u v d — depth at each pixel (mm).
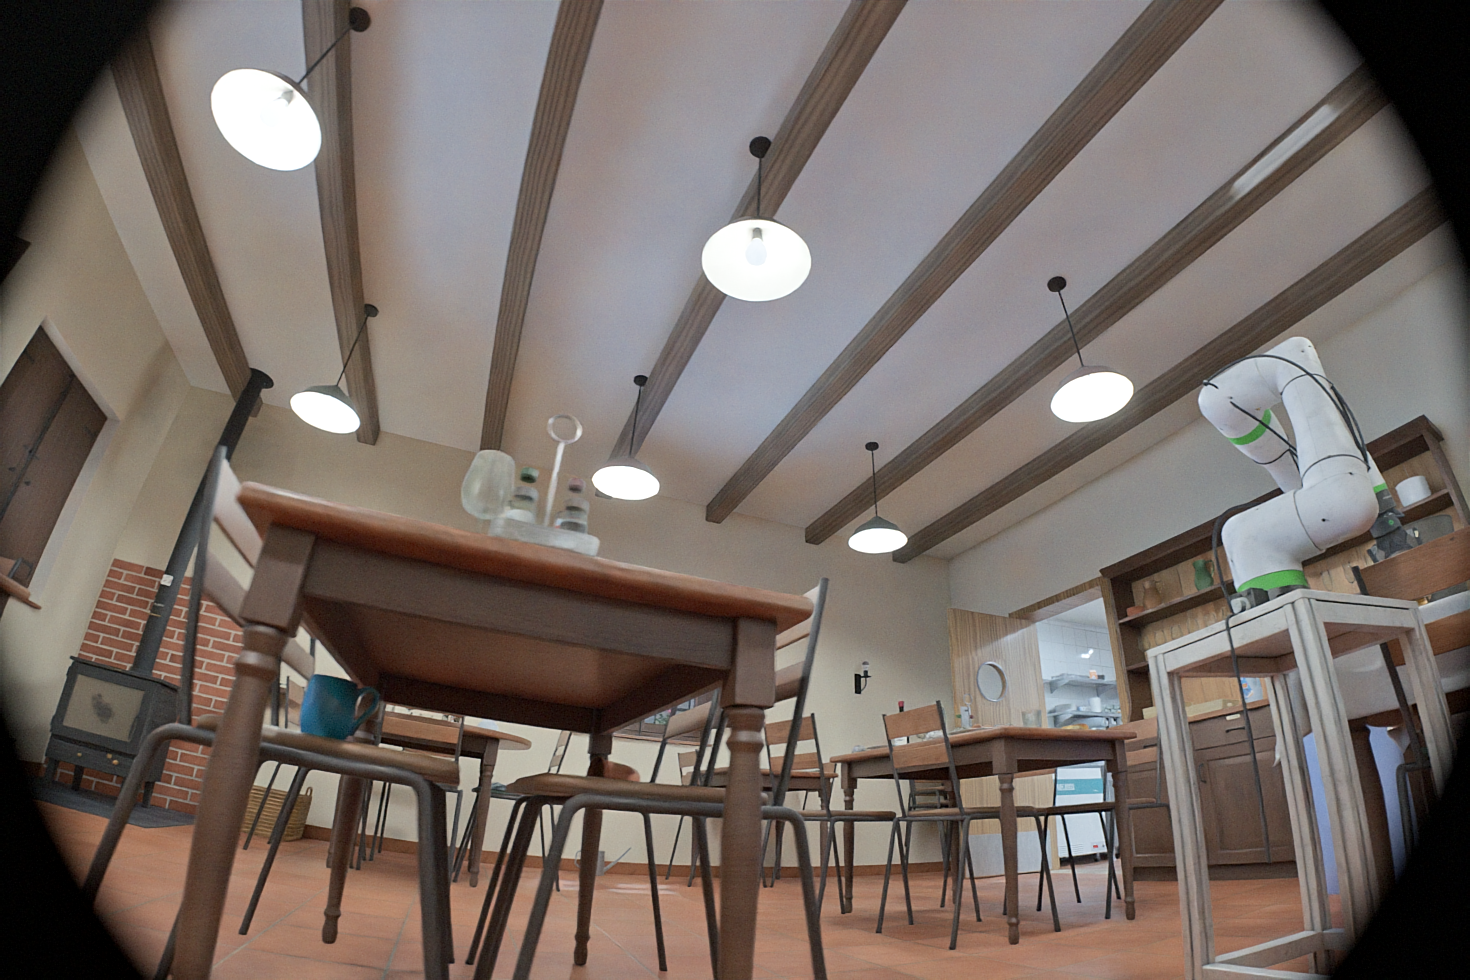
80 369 2855
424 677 1608
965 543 6033
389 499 4493
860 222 2895
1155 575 4106
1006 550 5639
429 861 717
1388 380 2818
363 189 2740
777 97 2358
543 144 2416
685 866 4220
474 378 4077
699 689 1089
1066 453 4322
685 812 871
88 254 2638
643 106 2411
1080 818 4919
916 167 2603
